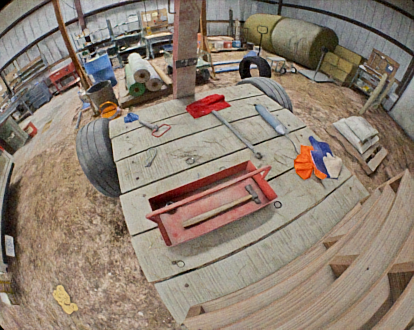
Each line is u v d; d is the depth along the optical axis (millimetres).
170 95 2559
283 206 653
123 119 1010
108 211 1416
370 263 190
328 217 608
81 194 1512
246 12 3806
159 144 865
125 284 1014
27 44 1353
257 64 2146
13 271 680
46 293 719
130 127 955
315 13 2731
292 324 149
